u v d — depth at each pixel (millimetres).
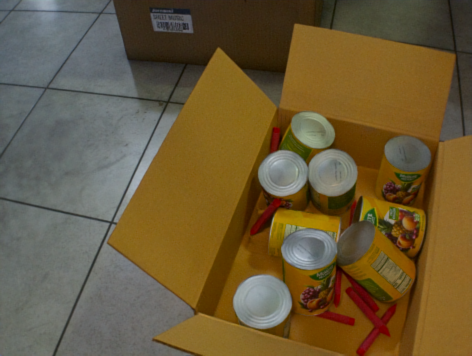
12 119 1034
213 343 509
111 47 1166
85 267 795
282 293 630
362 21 1170
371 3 1220
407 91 773
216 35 1021
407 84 772
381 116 792
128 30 1058
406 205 808
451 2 1214
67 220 856
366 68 788
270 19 960
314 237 677
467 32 1129
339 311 712
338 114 812
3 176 932
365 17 1180
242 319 611
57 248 821
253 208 832
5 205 886
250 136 770
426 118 770
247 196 768
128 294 761
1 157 964
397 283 666
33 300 761
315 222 729
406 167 743
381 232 675
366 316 703
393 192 787
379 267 653
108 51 1157
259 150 778
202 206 670
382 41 775
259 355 504
